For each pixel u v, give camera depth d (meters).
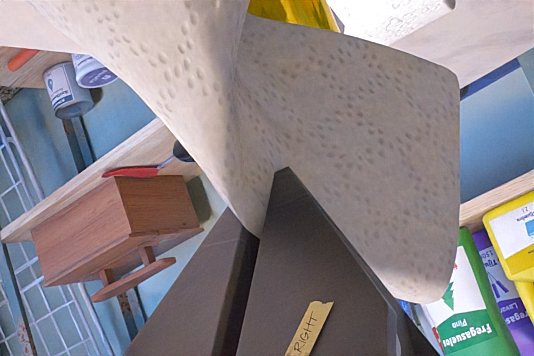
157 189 1.933
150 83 0.151
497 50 0.734
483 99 1.636
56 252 1.949
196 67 0.146
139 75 0.152
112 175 1.809
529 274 1.237
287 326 0.125
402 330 0.139
